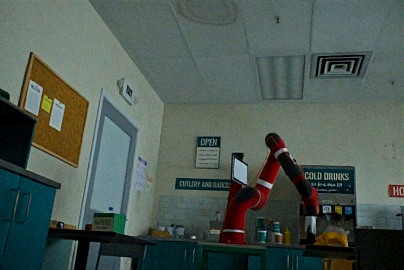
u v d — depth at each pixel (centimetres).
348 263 317.0
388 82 457.9
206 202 511.2
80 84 343.9
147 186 505.3
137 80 470.5
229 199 261.6
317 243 223.2
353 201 424.4
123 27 392.6
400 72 434.4
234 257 433.0
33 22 280.9
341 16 350.1
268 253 417.9
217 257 436.5
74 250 334.9
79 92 342.3
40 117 286.7
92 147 362.8
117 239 251.3
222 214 502.2
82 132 344.3
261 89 500.6
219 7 351.4
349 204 424.2
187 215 510.6
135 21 381.4
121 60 426.0
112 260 409.6
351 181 431.0
